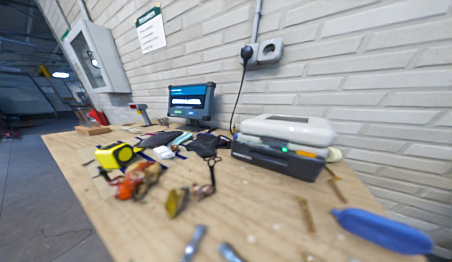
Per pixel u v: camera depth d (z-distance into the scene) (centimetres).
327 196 21.1
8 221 89.1
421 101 30.4
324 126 23.7
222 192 22.1
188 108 59.6
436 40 26.1
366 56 31.8
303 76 40.3
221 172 28.1
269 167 27.9
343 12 30.7
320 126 23.7
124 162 30.2
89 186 23.7
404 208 41.7
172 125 78.4
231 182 24.7
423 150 33.7
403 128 33.9
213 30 48.0
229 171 28.5
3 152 205.7
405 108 32.3
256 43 38.9
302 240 14.6
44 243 75.4
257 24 39.3
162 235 15.2
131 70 89.1
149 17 60.4
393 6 26.9
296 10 34.4
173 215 17.0
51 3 106.4
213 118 68.3
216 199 20.6
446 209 36.6
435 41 26.2
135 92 99.4
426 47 27.1
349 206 19.1
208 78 58.7
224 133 59.8
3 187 123.6
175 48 60.8
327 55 35.2
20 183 129.5
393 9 27.0
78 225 86.1
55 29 125.9
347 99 37.1
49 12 115.5
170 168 29.8
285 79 43.2
